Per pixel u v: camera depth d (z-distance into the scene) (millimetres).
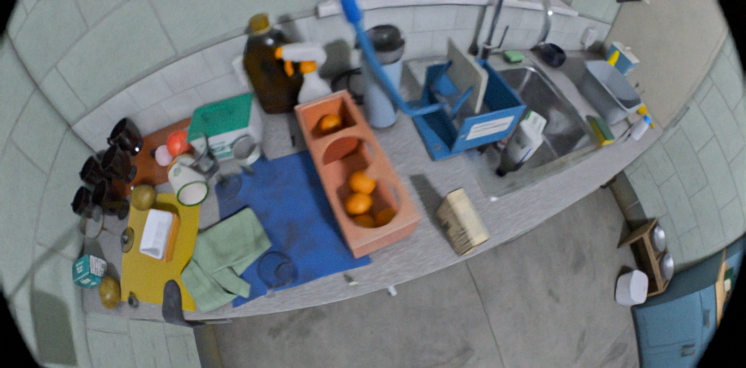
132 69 460
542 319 1032
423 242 468
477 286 1194
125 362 365
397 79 488
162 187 543
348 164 553
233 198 525
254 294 413
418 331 1088
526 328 1021
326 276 438
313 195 527
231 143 529
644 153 1035
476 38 751
